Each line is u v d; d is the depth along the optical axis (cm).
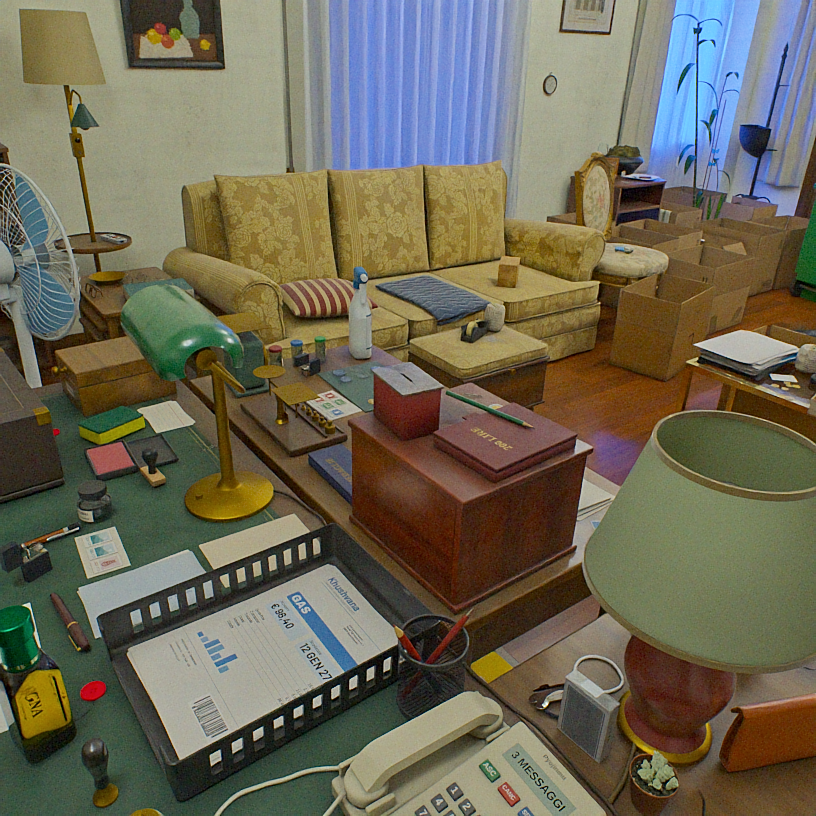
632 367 368.7
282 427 145.8
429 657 83.1
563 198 547.5
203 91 362.8
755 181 629.0
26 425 115.4
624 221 565.2
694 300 352.9
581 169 387.9
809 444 74.9
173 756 76.8
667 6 523.0
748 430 81.0
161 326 97.6
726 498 66.8
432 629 87.1
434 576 103.1
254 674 86.3
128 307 107.6
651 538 72.0
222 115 372.9
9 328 349.3
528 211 530.8
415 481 100.6
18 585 100.6
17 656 70.6
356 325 178.8
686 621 70.0
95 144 343.0
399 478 104.0
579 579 119.8
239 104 375.9
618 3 504.4
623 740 90.1
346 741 79.5
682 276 415.7
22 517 114.9
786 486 81.3
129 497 120.9
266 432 145.9
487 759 72.5
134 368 149.2
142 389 152.1
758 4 596.8
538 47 477.6
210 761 75.7
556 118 511.6
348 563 104.5
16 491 118.8
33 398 120.7
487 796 69.7
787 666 69.3
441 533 98.6
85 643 89.4
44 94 323.0
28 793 72.9
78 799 72.5
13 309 170.2
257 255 319.1
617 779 85.2
